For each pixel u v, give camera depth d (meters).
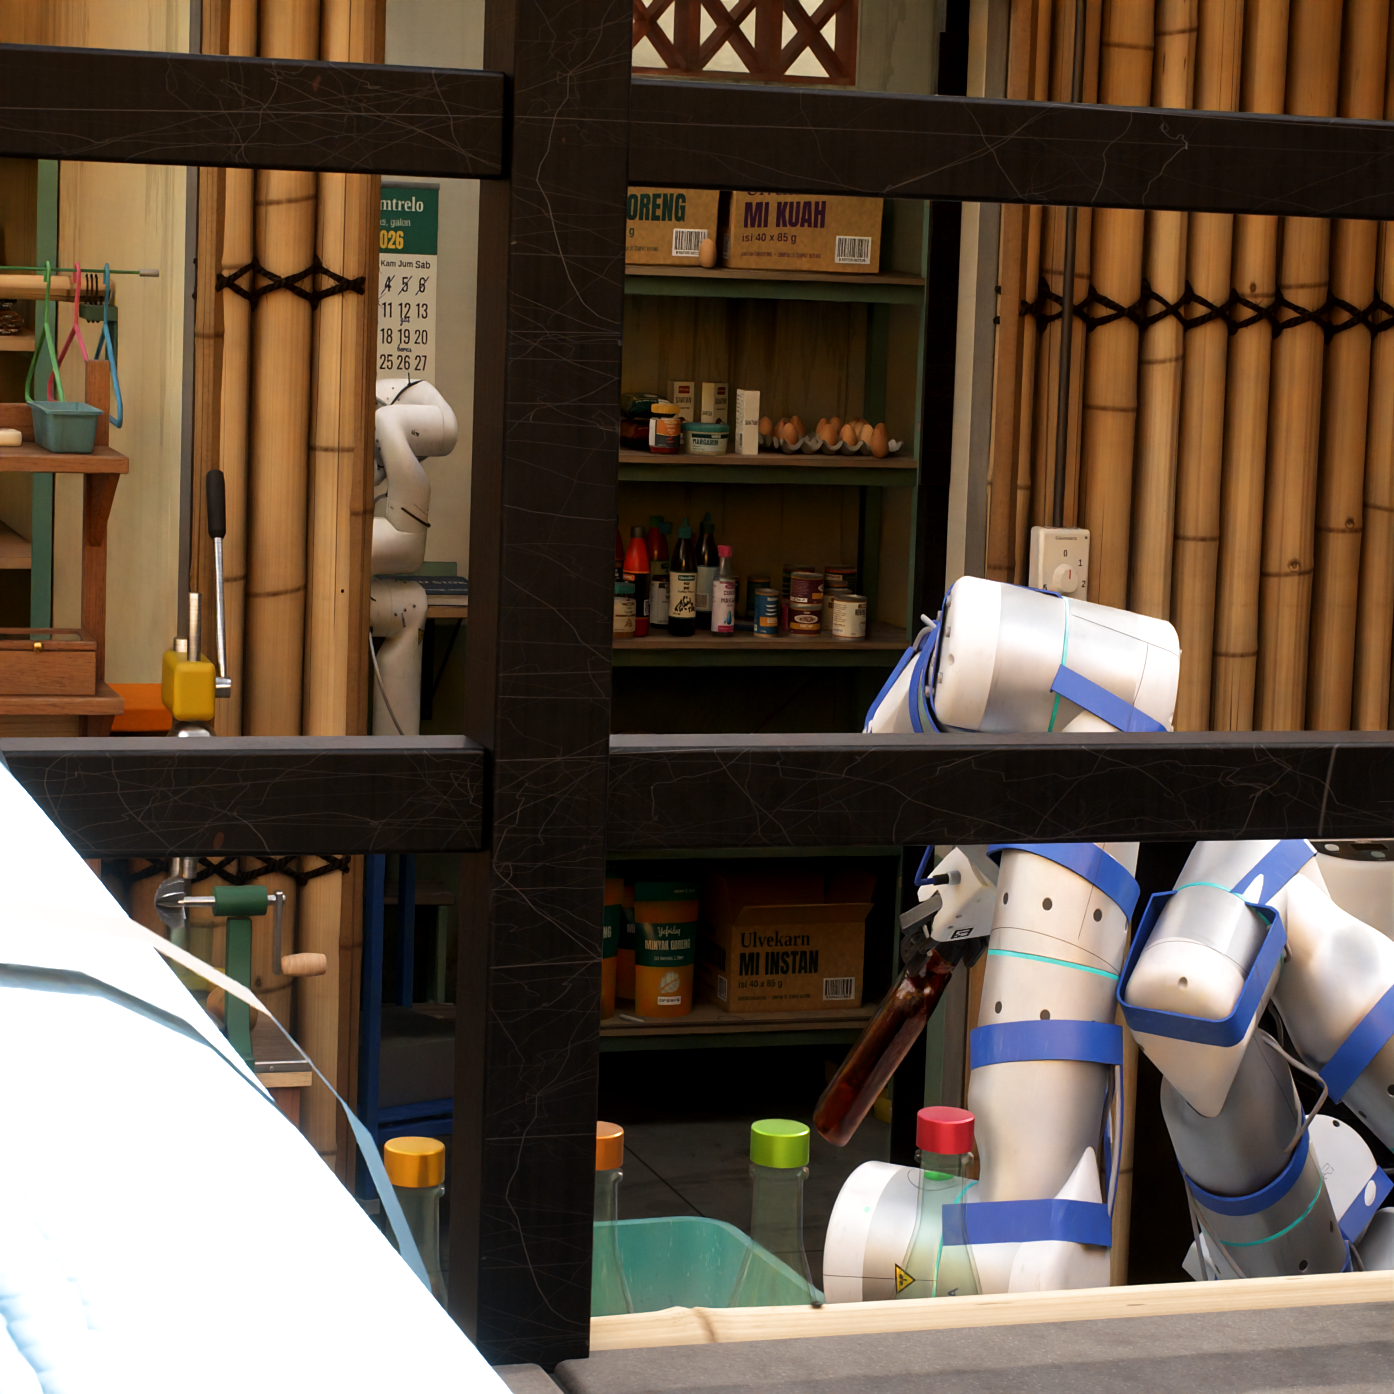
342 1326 0.513
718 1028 8.381
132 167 5.914
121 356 6.007
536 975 1.855
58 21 6.584
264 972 5.561
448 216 8.395
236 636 5.497
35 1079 0.625
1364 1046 2.872
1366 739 2.016
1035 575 5.862
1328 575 6.085
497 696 1.834
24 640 5.190
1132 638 2.898
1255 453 6.007
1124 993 2.886
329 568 5.527
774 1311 1.973
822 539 8.778
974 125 1.893
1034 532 5.865
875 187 1.879
